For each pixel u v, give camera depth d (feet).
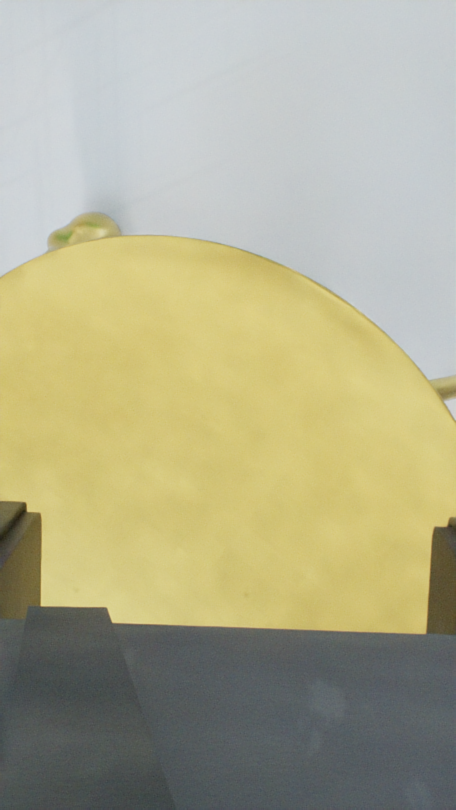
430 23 0.840
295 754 0.246
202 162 0.924
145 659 0.316
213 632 0.360
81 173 0.957
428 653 0.336
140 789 0.174
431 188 0.877
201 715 0.268
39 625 0.340
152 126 0.927
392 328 0.920
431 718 0.273
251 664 0.313
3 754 0.193
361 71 0.865
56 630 0.332
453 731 0.264
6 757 0.191
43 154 0.962
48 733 0.208
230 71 0.894
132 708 0.231
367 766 0.242
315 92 0.880
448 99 0.853
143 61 0.912
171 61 0.906
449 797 0.228
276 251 0.929
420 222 0.888
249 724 0.263
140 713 0.227
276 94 0.890
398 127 0.870
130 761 0.190
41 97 0.946
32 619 0.352
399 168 0.880
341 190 0.898
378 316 0.921
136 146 0.936
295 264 0.927
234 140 0.911
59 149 0.956
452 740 0.258
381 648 0.341
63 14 0.919
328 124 0.885
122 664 0.280
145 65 0.913
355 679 0.302
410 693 0.291
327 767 0.240
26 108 0.953
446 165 0.869
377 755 0.248
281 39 0.875
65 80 0.936
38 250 0.990
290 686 0.292
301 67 0.878
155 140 0.929
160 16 0.897
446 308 0.902
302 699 0.282
